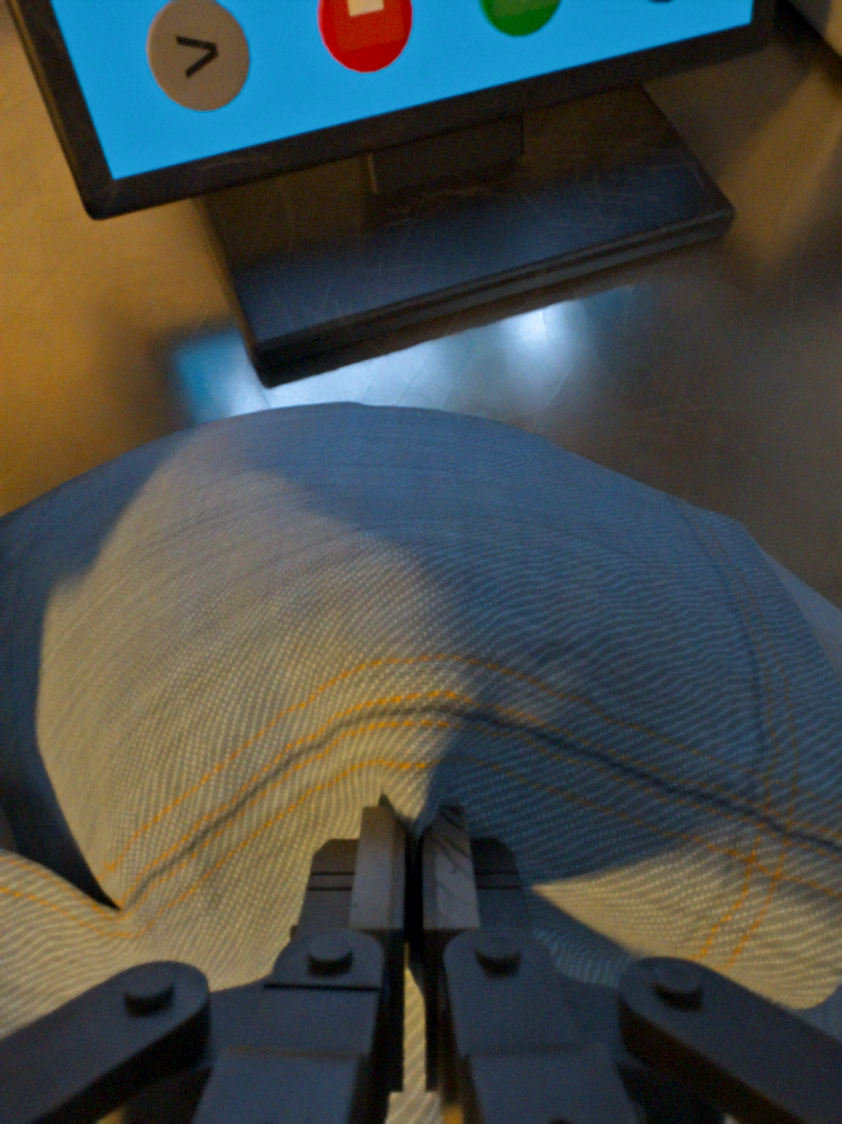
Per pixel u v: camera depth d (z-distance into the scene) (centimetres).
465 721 13.3
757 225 33.0
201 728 14.8
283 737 14.7
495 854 13.2
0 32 37.4
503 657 13.9
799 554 26.8
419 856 12.9
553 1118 7.0
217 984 16.1
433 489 19.5
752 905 14.5
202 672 15.2
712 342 30.4
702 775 15.2
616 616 15.9
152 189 28.3
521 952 10.0
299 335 28.9
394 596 14.3
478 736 13.8
